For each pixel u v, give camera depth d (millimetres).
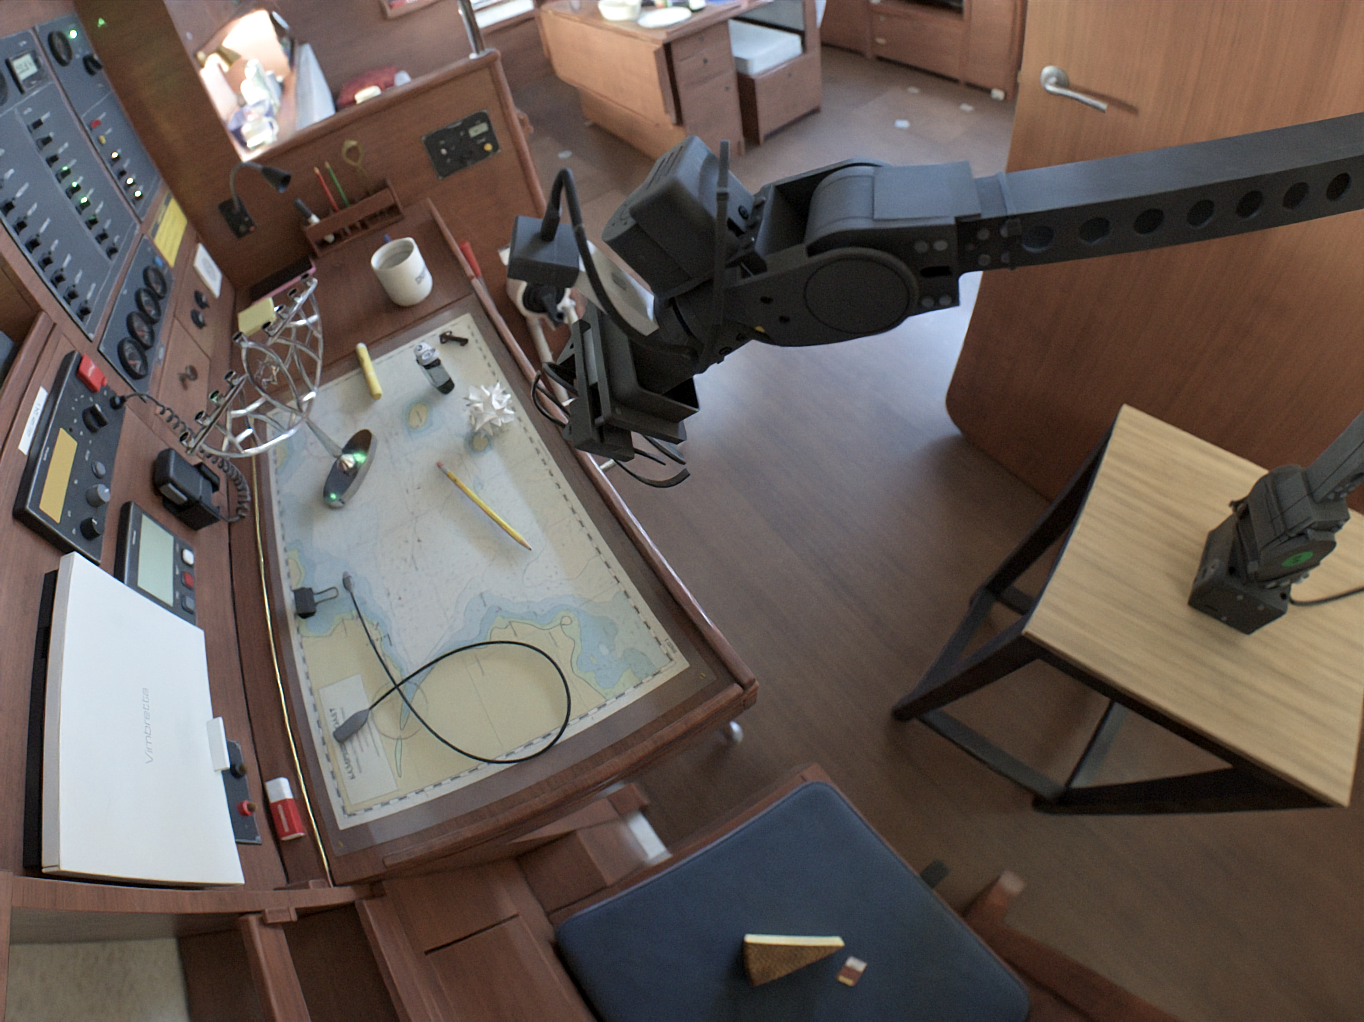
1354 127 113
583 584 476
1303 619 185
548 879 403
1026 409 979
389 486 615
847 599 970
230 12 1915
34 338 394
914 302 222
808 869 334
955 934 203
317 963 160
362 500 602
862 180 258
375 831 274
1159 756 398
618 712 362
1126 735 471
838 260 227
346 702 387
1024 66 755
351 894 217
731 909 310
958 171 230
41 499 289
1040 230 224
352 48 3362
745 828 407
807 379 1508
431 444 662
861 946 227
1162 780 241
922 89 2743
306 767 324
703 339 306
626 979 247
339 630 457
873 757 666
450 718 372
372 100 1098
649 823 658
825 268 232
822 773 471
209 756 249
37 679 183
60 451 343
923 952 197
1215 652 224
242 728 344
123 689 227
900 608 913
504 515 559
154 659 279
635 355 326
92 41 777
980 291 1013
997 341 1009
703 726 341
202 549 497
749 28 2744
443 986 166
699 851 411
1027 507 985
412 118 1148
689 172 276
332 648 439
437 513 574
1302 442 400
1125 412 484
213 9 1608
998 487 1057
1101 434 803
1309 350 394
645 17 2284
